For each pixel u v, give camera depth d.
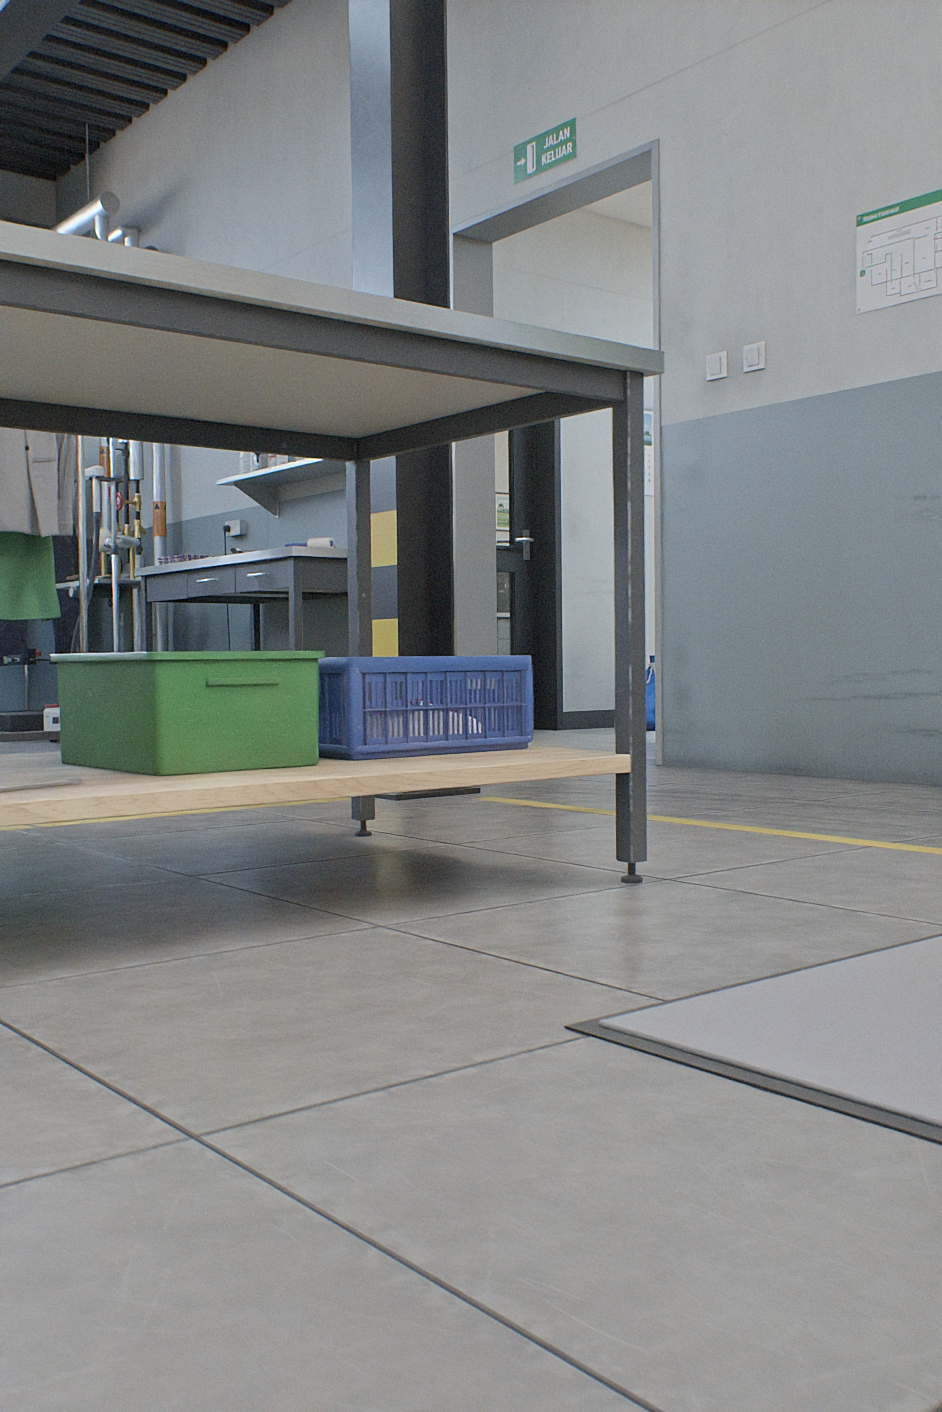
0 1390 0.700
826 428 4.132
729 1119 1.097
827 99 4.091
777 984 1.510
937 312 3.821
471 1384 0.700
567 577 7.122
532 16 5.132
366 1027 1.386
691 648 4.598
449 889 2.215
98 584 6.919
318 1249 0.864
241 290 1.736
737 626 4.435
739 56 4.352
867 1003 1.423
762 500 4.336
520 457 7.104
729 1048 1.265
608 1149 1.034
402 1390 0.695
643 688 2.250
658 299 4.654
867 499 4.024
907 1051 1.249
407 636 3.820
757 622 4.368
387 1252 0.862
